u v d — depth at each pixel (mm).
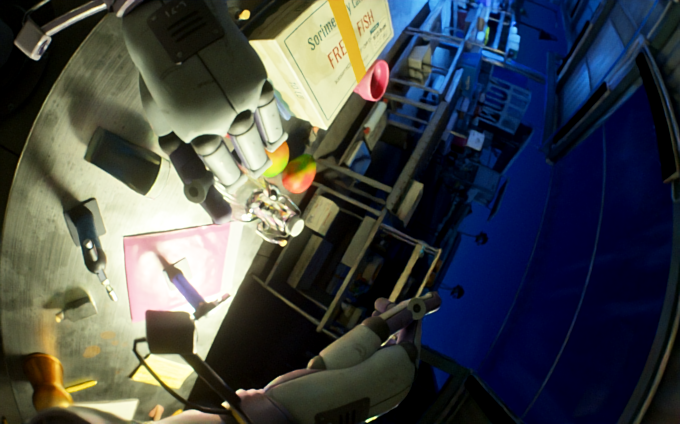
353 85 592
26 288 158
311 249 2437
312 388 129
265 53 389
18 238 143
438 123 2305
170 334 85
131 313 407
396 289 1858
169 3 79
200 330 657
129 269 383
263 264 2407
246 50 118
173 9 82
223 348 2287
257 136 154
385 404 146
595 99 1525
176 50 93
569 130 2139
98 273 218
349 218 3938
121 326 386
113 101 255
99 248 227
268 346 3284
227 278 698
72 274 260
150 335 78
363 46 545
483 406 1472
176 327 88
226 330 2234
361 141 2460
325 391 129
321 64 457
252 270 2280
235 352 2535
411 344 169
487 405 1432
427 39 2836
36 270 182
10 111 238
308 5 351
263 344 3114
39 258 188
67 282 249
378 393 141
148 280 435
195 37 96
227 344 2332
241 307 2336
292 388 128
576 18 2911
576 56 2212
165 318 89
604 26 1412
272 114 156
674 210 486
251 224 710
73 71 167
